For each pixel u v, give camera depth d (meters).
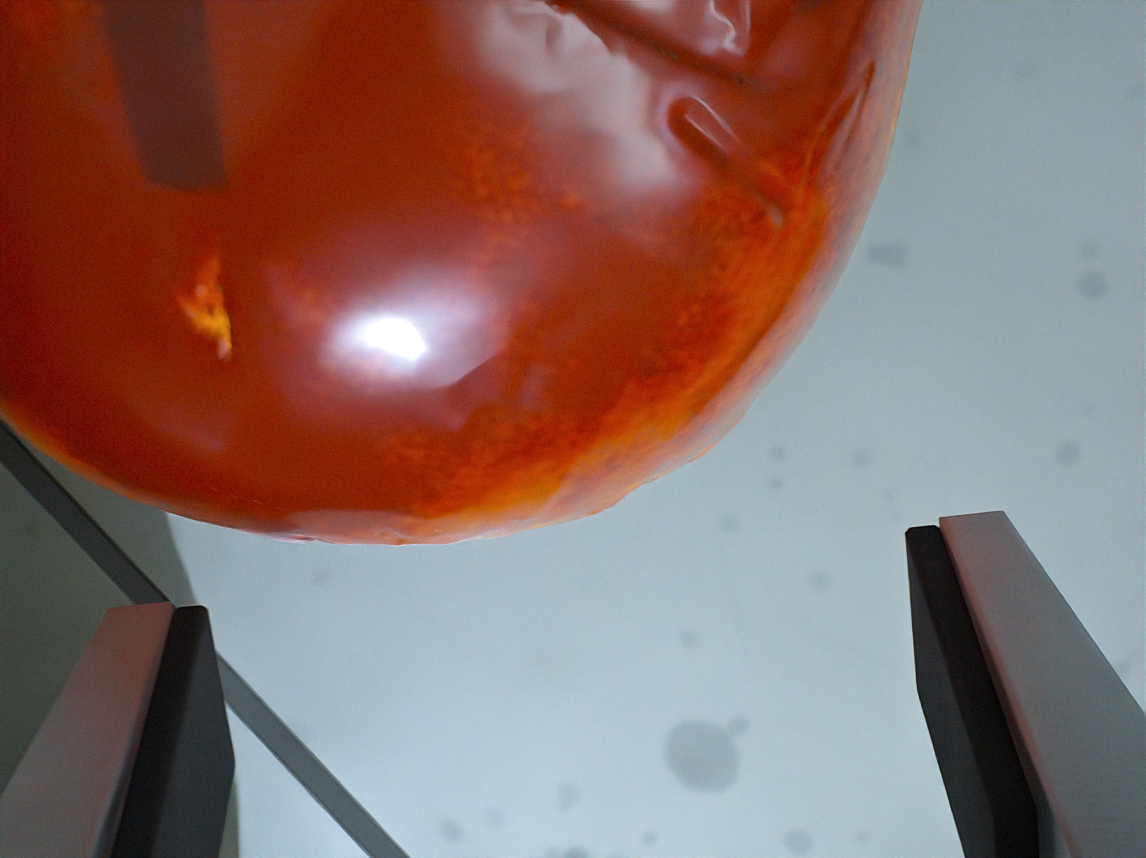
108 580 0.255
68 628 0.256
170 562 0.255
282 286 0.192
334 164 0.190
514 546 0.257
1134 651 0.264
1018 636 0.141
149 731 0.145
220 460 0.201
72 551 0.254
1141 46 0.248
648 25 0.192
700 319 0.200
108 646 0.153
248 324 0.194
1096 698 0.133
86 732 0.142
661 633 0.260
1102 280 0.254
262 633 0.257
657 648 0.261
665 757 0.264
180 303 0.195
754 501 0.257
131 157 0.192
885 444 0.257
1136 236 0.253
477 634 0.259
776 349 0.211
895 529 0.259
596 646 0.260
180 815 0.142
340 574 0.256
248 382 0.196
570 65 0.190
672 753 0.264
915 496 0.258
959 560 0.151
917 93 0.248
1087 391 0.257
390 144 0.190
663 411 0.205
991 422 0.257
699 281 0.198
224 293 0.193
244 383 0.196
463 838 0.265
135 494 0.210
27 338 0.202
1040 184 0.251
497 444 0.200
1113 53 0.248
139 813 0.137
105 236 0.195
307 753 0.261
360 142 0.190
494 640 0.259
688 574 0.259
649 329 0.198
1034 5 0.246
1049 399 0.257
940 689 0.147
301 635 0.258
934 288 0.253
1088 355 0.256
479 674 0.260
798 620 0.261
